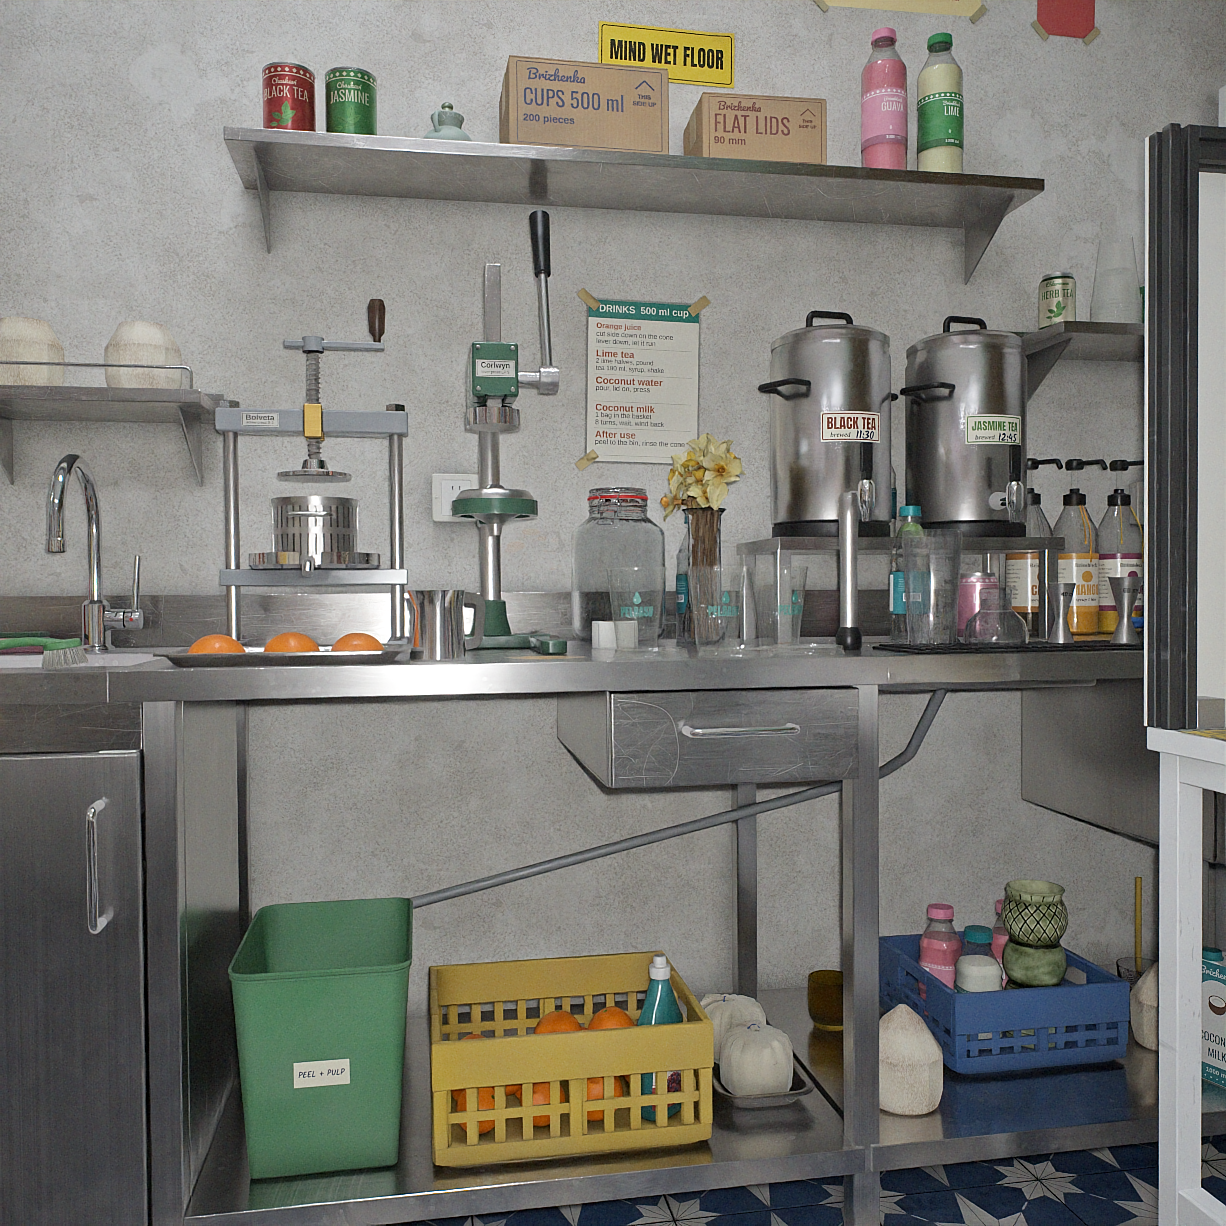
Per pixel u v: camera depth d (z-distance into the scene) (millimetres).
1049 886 1815
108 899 1296
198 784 1451
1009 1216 1646
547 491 2009
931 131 1979
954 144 1973
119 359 1721
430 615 1395
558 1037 1447
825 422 1826
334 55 1928
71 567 1868
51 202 1851
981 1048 1695
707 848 2076
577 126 1806
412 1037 1862
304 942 1697
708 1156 1461
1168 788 1328
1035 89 2164
